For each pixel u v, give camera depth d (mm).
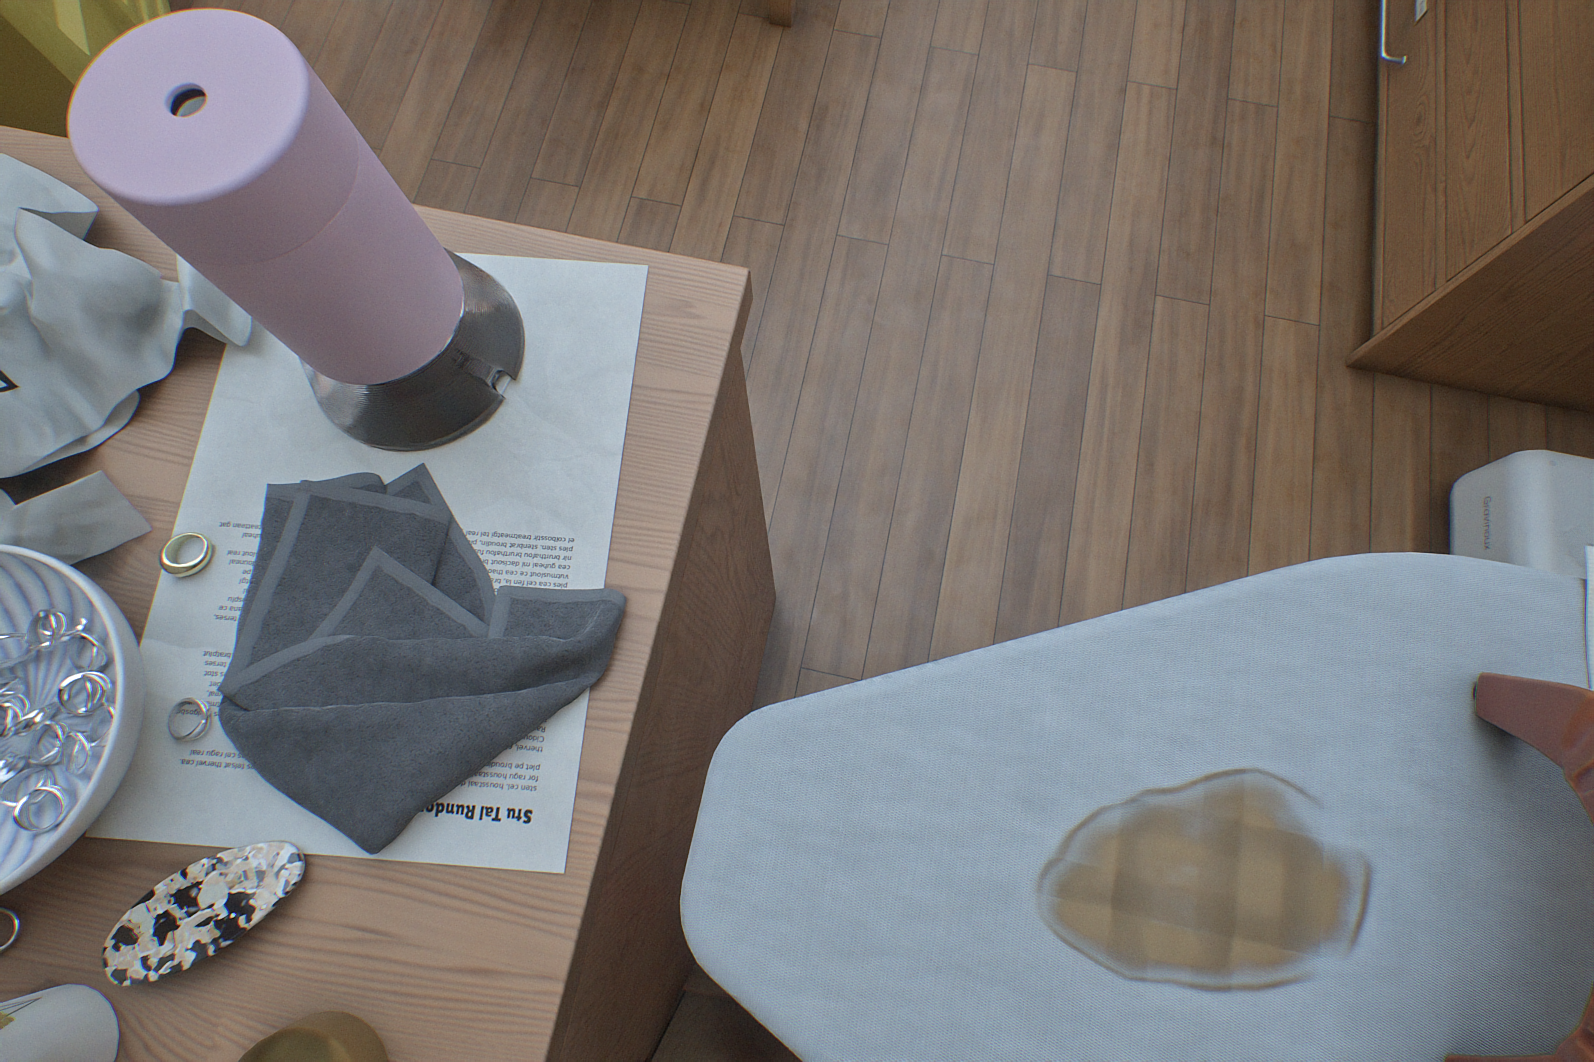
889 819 385
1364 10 1625
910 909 374
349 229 335
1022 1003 364
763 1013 365
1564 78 1053
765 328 1432
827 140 1537
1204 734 396
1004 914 374
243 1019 388
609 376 476
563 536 450
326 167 313
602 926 452
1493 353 1299
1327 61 1592
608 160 1523
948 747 394
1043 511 1345
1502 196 1121
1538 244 1073
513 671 411
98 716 406
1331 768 392
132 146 291
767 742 394
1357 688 402
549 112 1552
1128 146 1537
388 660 409
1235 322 1439
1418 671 404
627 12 1616
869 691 402
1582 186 989
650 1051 850
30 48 1009
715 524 560
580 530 451
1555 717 348
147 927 384
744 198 1503
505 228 503
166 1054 384
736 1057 886
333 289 349
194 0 1619
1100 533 1335
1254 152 1535
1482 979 368
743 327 514
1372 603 413
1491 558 1187
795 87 1570
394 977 393
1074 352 1422
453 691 412
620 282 493
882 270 1464
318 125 306
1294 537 1335
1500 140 1147
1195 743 395
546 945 397
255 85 299
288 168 298
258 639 426
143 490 457
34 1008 359
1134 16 1619
